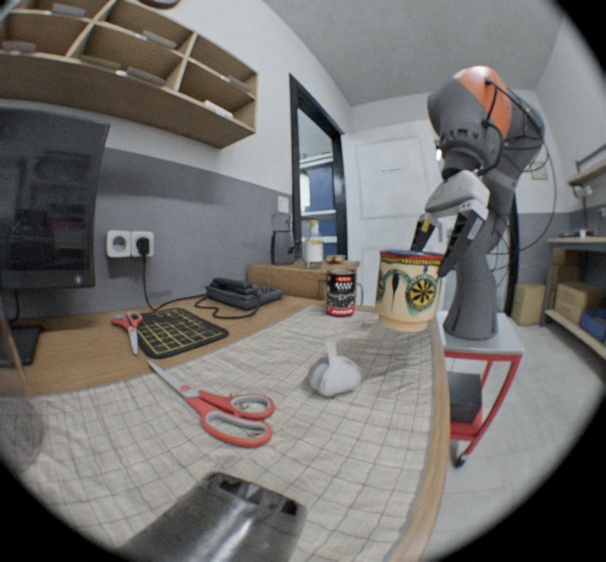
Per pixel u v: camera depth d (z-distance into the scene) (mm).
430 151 1442
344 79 1968
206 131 600
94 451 54
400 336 318
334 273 463
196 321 421
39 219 181
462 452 263
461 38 836
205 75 484
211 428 126
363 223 1840
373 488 59
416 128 1501
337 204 2046
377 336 335
